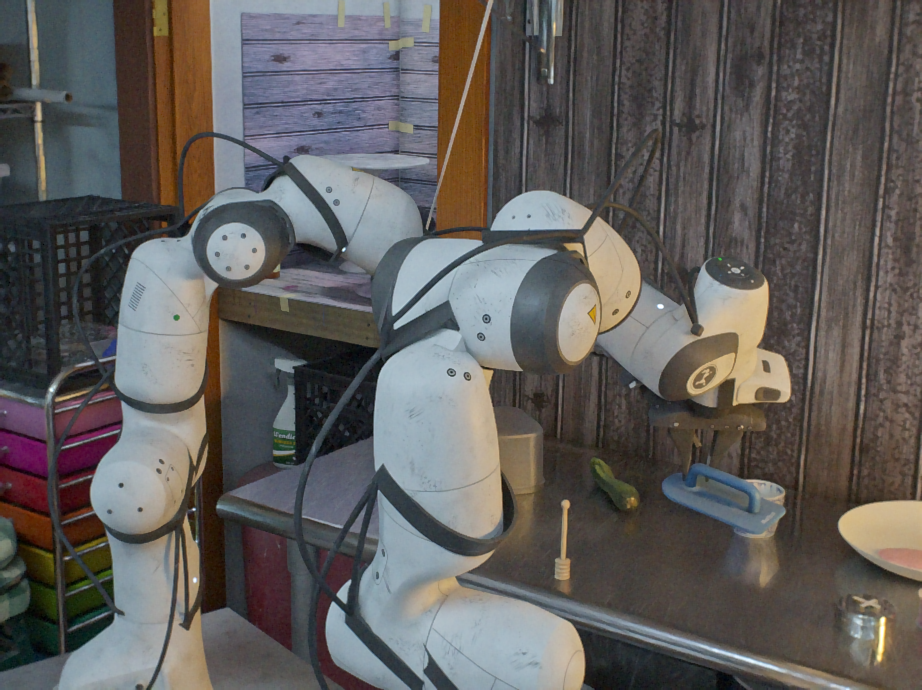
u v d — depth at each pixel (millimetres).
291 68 3247
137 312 1625
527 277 1113
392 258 1195
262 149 3206
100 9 2927
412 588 1176
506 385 2476
